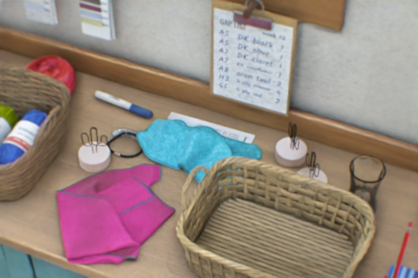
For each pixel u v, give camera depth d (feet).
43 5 5.617
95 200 5.245
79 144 5.641
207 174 5.026
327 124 5.500
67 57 6.032
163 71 5.806
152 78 5.843
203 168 4.962
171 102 5.897
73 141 5.658
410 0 4.691
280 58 5.150
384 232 5.177
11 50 6.216
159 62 5.832
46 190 5.385
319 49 5.205
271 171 5.099
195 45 5.591
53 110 5.139
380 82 5.192
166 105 5.878
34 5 5.642
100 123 5.766
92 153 5.486
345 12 4.932
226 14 5.075
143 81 5.899
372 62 5.110
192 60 5.697
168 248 5.098
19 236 5.150
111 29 5.550
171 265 5.018
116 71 5.935
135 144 5.641
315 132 5.592
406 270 4.980
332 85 5.366
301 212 5.201
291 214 5.249
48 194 5.364
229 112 5.780
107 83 6.021
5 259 5.388
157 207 5.286
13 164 5.020
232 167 5.162
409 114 5.275
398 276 4.953
